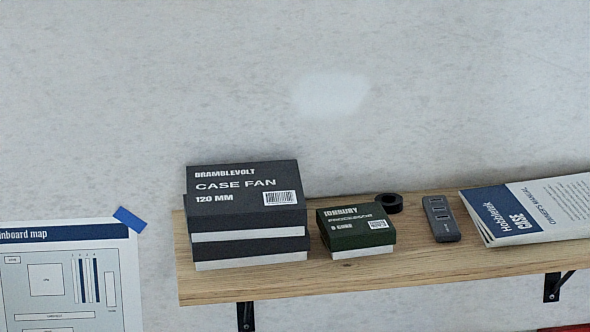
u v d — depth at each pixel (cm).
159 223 174.6
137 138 169.1
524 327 188.2
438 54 168.8
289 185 162.3
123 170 170.8
